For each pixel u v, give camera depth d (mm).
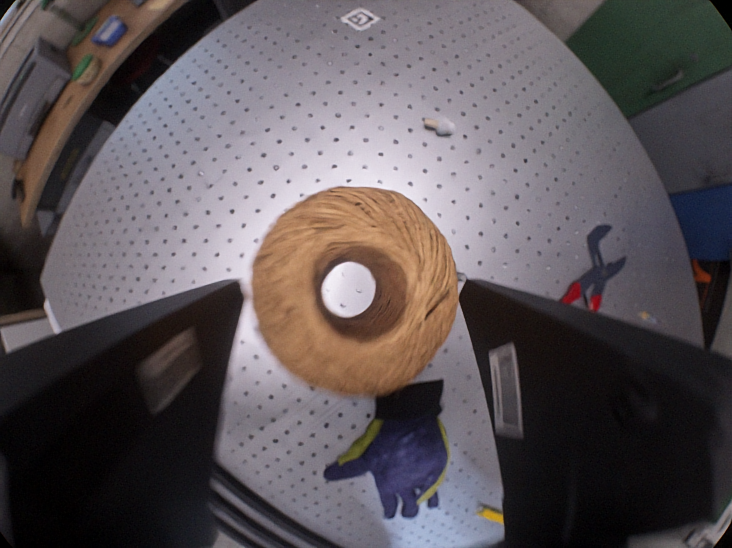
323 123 310
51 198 543
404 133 310
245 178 312
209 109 307
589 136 309
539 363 52
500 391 68
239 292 91
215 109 307
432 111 309
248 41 301
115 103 806
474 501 336
